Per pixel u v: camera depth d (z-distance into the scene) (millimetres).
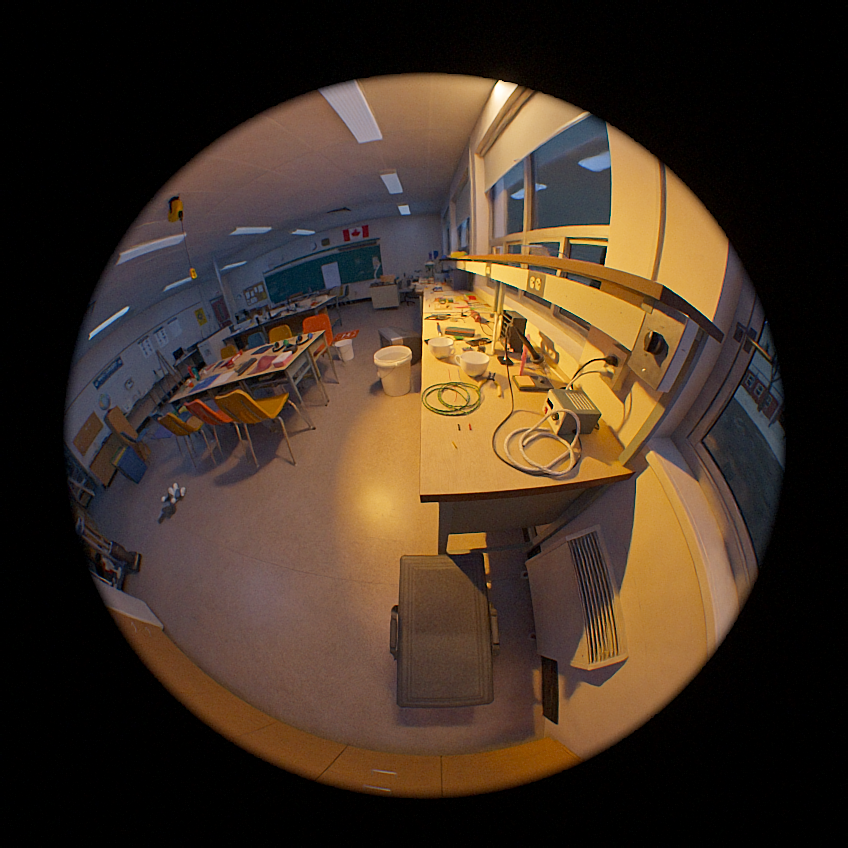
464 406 596
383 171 1533
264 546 1113
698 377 210
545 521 757
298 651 667
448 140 834
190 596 691
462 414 584
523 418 562
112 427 1011
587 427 479
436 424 561
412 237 5002
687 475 263
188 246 1177
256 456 1707
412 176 1820
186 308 3458
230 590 839
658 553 270
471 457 479
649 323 166
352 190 2061
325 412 2098
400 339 2311
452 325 1152
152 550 808
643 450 360
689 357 184
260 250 3972
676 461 297
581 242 550
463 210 2116
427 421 571
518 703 445
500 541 1138
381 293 4723
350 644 745
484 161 903
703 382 213
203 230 1088
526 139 330
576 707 233
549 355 848
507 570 1010
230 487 1448
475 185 1166
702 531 165
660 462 305
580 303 312
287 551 1108
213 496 1367
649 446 342
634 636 228
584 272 242
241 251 3142
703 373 198
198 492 1382
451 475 449
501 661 650
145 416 2639
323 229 4328
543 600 638
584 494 572
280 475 1547
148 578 588
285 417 2099
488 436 522
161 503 1216
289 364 1453
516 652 672
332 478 1521
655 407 299
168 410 2901
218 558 982
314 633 765
